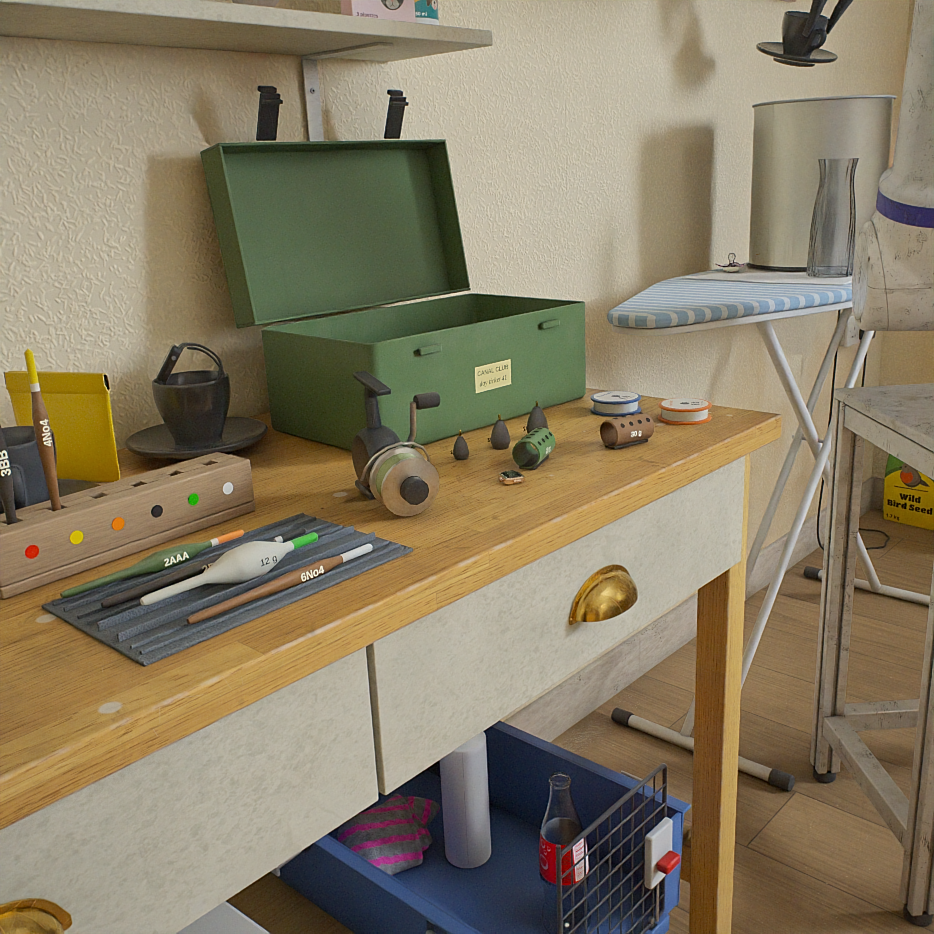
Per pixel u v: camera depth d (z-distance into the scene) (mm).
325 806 701
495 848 1314
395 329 1285
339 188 1271
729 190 2118
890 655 2189
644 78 1814
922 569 2629
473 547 782
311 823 693
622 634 975
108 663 620
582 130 1701
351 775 716
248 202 1178
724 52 2009
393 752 746
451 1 1423
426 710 767
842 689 1698
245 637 646
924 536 2853
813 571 2591
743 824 1657
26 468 828
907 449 1349
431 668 763
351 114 1321
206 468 856
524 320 1156
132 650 629
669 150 1916
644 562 984
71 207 1059
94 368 1109
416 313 1307
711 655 1220
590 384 1847
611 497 895
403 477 837
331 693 687
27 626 678
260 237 1190
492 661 821
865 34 2506
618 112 1771
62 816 546
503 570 792
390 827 1291
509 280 1622
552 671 892
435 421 1082
